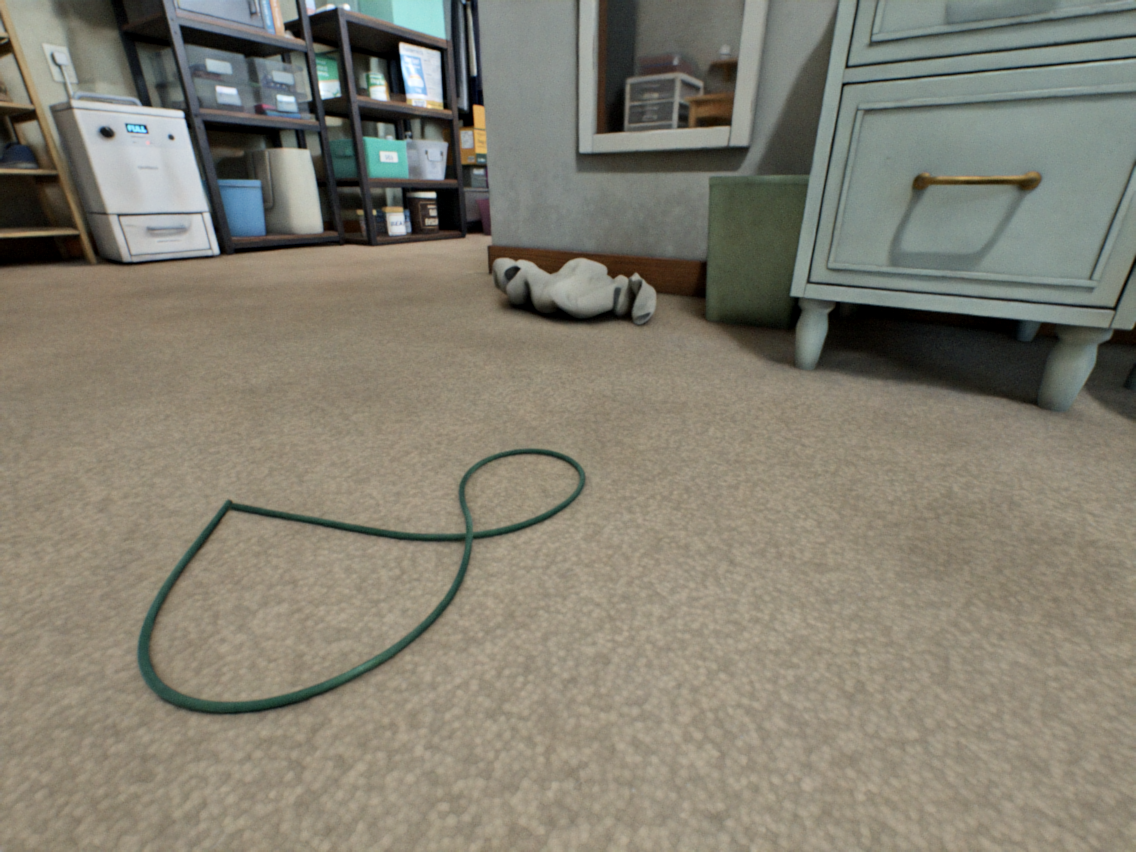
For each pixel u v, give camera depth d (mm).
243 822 212
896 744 243
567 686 271
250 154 2246
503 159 1457
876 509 423
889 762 236
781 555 370
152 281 1461
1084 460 502
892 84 580
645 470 481
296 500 433
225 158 2328
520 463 493
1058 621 313
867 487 455
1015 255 570
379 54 2641
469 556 359
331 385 688
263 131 2377
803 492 447
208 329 961
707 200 1190
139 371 738
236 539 384
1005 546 380
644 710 259
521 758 237
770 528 399
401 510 420
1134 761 236
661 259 1285
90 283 1426
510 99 1382
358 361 785
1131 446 530
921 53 558
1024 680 275
